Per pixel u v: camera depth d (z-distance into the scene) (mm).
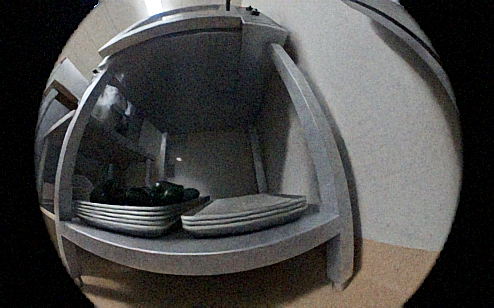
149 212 130
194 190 393
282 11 264
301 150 383
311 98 209
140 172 680
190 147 811
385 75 87
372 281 77
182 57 287
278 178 607
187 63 316
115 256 68
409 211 67
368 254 117
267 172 787
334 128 230
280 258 112
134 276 141
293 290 147
